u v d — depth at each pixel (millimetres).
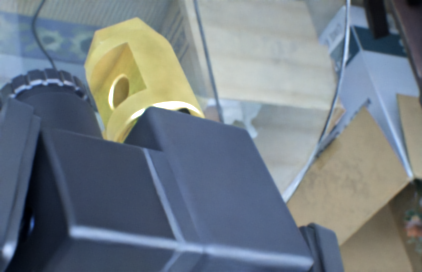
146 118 179
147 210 153
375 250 1872
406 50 1239
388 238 1913
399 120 1495
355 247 1850
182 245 152
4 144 145
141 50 206
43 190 150
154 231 150
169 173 167
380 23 1544
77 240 140
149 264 151
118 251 145
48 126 165
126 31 211
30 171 145
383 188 1497
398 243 1919
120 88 211
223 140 186
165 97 194
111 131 197
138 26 215
